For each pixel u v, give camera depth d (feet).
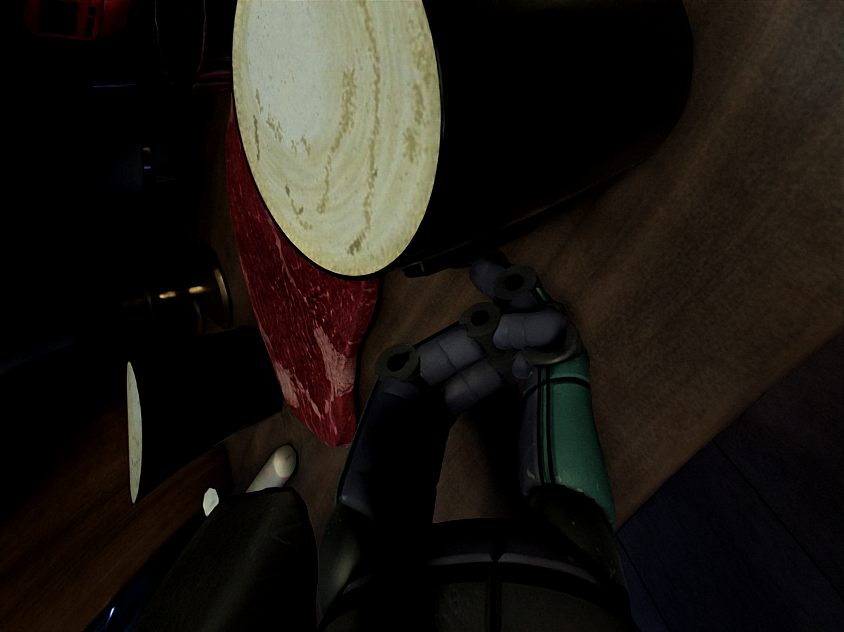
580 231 0.575
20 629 1.313
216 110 1.426
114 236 1.901
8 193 1.222
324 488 1.046
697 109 0.476
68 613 1.330
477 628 0.220
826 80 0.383
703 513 2.982
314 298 0.929
